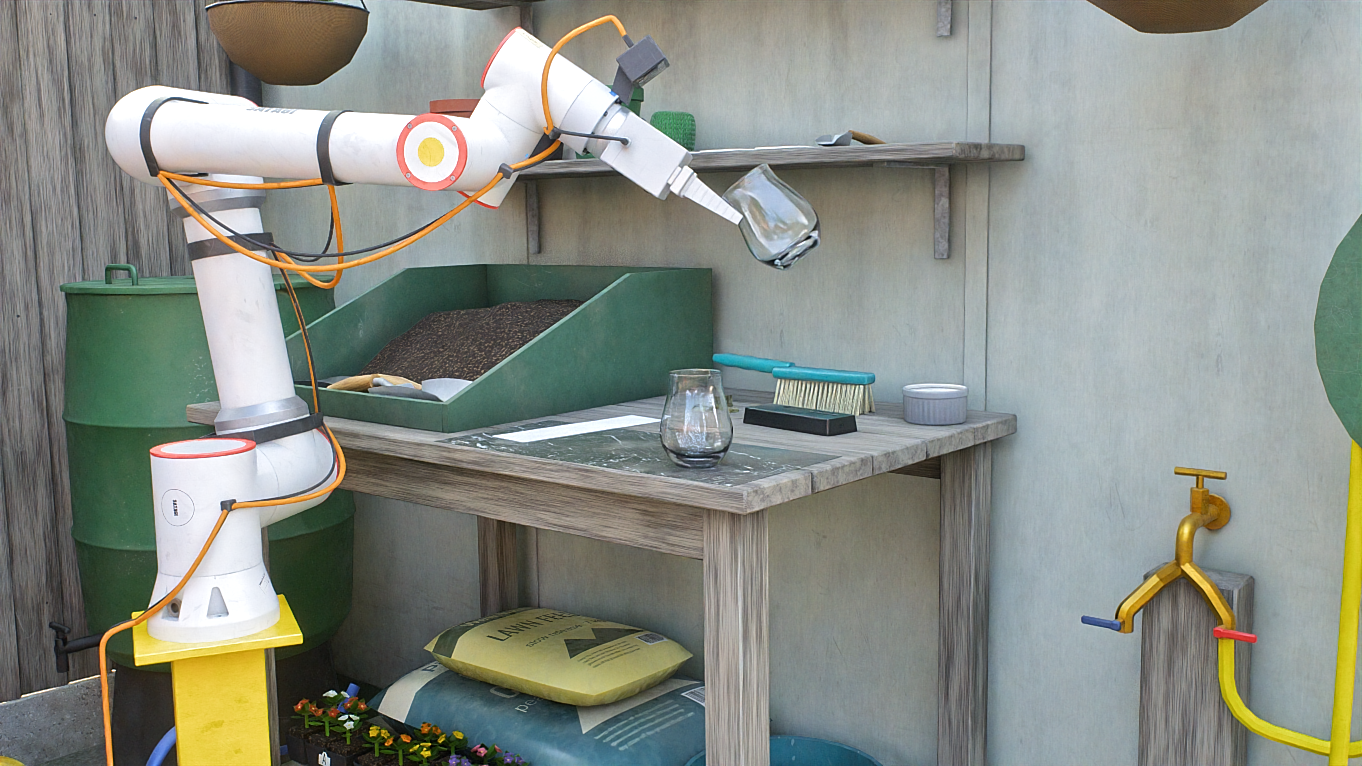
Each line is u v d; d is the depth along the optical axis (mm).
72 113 2841
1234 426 1746
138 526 2465
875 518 2118
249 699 1563
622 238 2396
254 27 2454
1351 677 1507
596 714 2093
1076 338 1871
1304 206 1662
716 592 1504
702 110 2249
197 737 1545
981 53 1911
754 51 2167
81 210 2870
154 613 1525
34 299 2798
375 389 1940
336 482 1626
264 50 2480
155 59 2962
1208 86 1720
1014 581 1974
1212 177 1729
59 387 2859
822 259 2128
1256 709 1769
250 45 2479
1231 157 1712
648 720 2077
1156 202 1779
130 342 2434
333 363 2319
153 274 3000
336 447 1696
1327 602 1697
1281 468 1714
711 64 2226
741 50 2184
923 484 2055
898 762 2141
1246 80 1690
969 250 1957
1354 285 1452
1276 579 1734
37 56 2773
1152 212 1784
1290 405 1699
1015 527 1963
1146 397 1817
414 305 2446
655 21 2292
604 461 1596
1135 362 1821
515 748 2074
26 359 2797
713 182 2251
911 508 2073
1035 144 1878
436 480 1812
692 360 2211
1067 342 1880
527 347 1922
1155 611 1753
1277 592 1735
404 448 1789
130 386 2437
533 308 2267
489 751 2053
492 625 2270
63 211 2834
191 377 2438
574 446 1701
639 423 1877
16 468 2802
